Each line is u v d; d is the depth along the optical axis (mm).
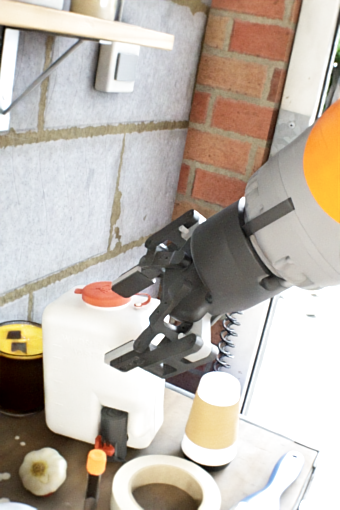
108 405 598
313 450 693
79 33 471
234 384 611
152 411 616
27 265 773
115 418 589
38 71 667
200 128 1093
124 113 877
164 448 648
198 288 415
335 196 319
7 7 386
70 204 823
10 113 647
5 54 601
